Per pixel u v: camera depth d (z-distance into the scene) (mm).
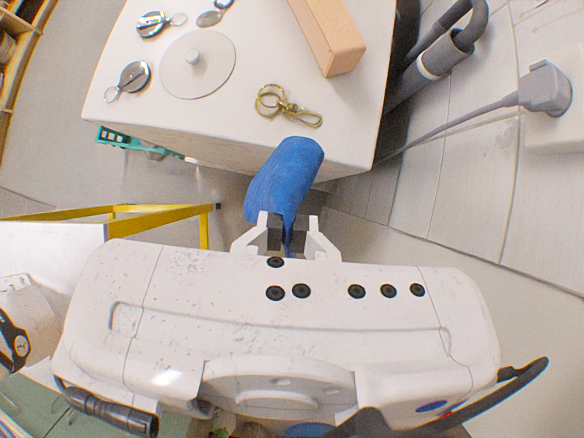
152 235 1257
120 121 357
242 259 135
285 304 117
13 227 366
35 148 1173
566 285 133
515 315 185
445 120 365
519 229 200
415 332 113
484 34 261
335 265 138
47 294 381
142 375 84
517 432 124
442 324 113
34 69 1119
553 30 139
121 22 339
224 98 362
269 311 114
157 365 88
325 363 87
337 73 356
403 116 536
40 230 371
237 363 84
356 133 375
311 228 171
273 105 366
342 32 287
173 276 121
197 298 114
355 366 97
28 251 372
